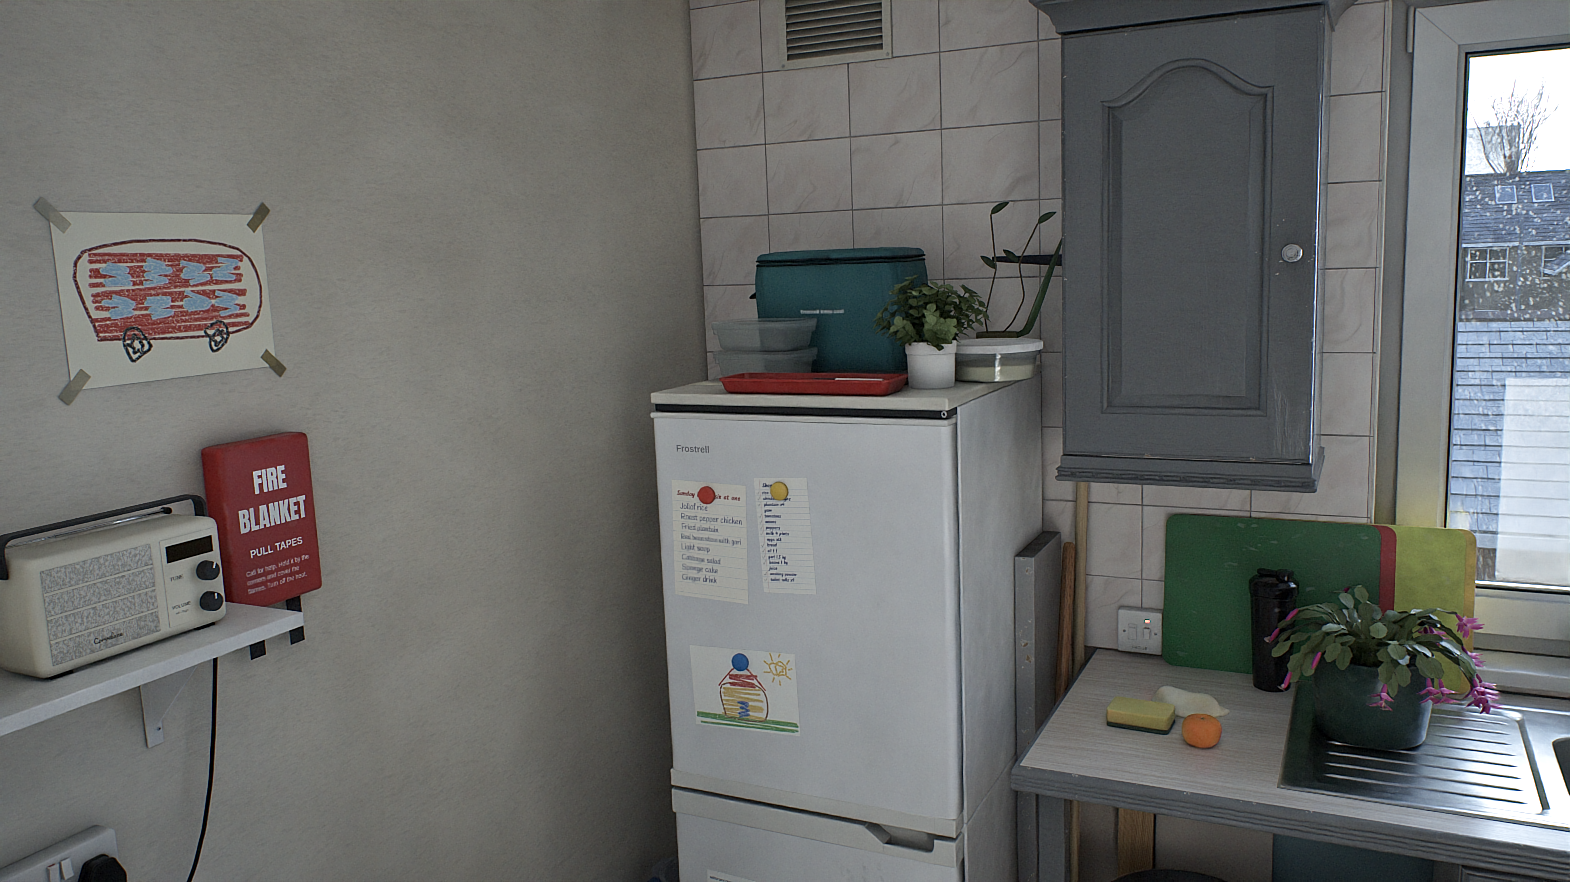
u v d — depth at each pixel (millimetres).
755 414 2019
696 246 2717
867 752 2014
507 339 2135
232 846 1647
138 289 1494
